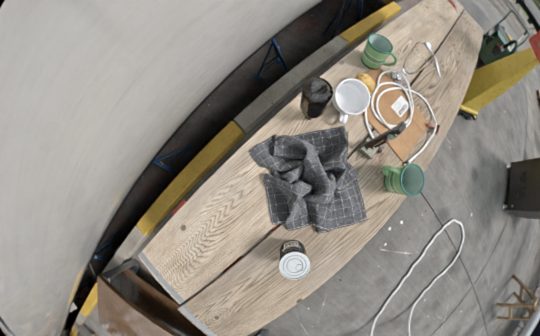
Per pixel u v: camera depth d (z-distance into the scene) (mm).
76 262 516
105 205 563
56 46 103
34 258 203
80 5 93
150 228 1127
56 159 223
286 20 712
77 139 260
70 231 380
